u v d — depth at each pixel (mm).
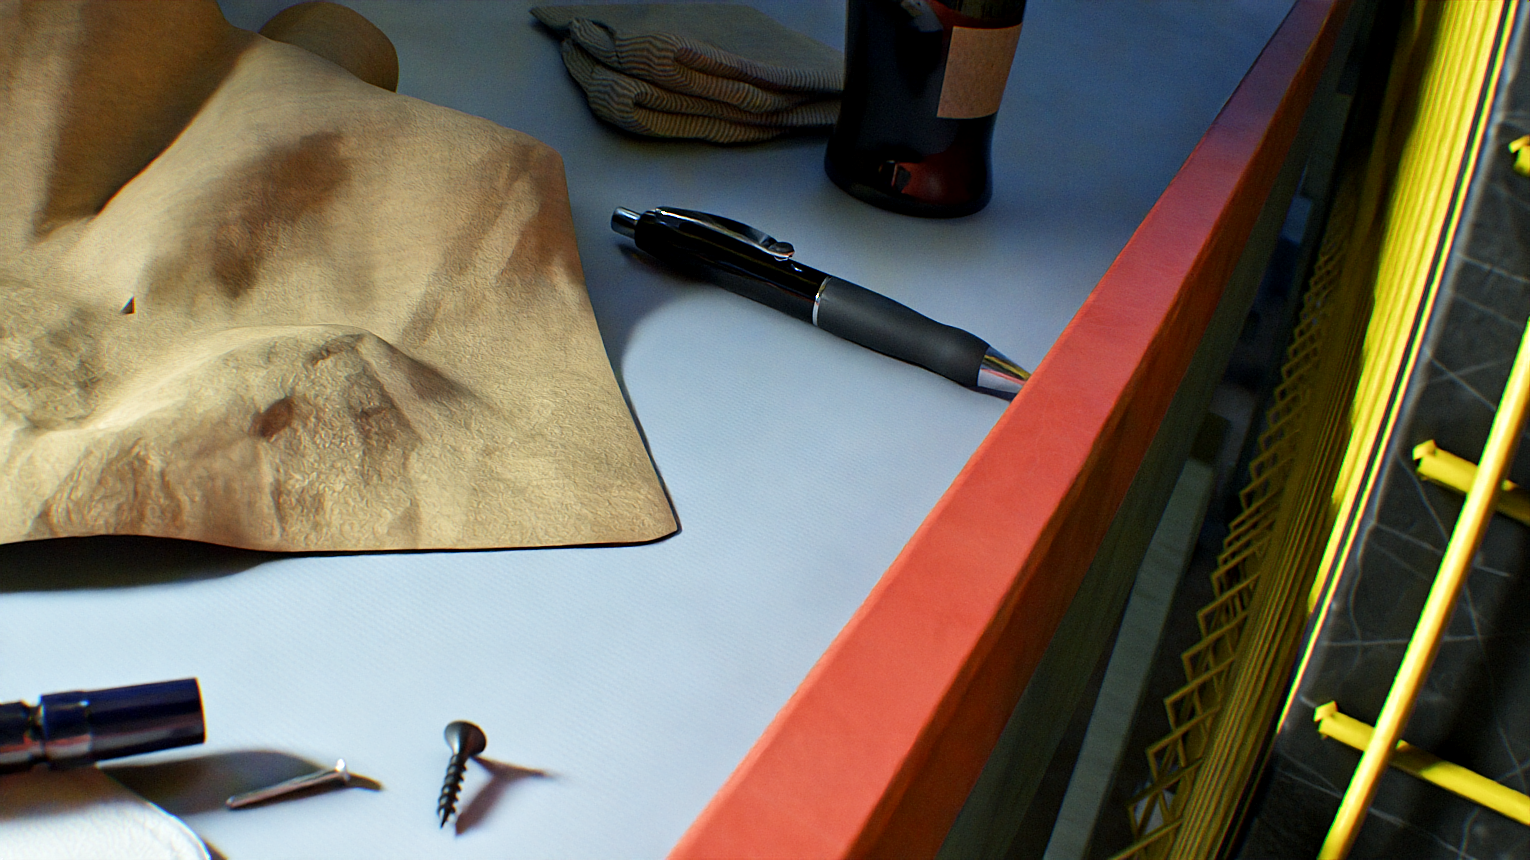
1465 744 242
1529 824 236
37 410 295
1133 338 334
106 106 389
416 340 366
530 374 364
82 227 378
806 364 396
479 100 520
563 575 302
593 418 351
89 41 387
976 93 479
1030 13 776
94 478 273
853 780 198
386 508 302
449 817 241
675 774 260
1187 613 2074
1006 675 262
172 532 277
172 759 237
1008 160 564
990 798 309
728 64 514
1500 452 213
